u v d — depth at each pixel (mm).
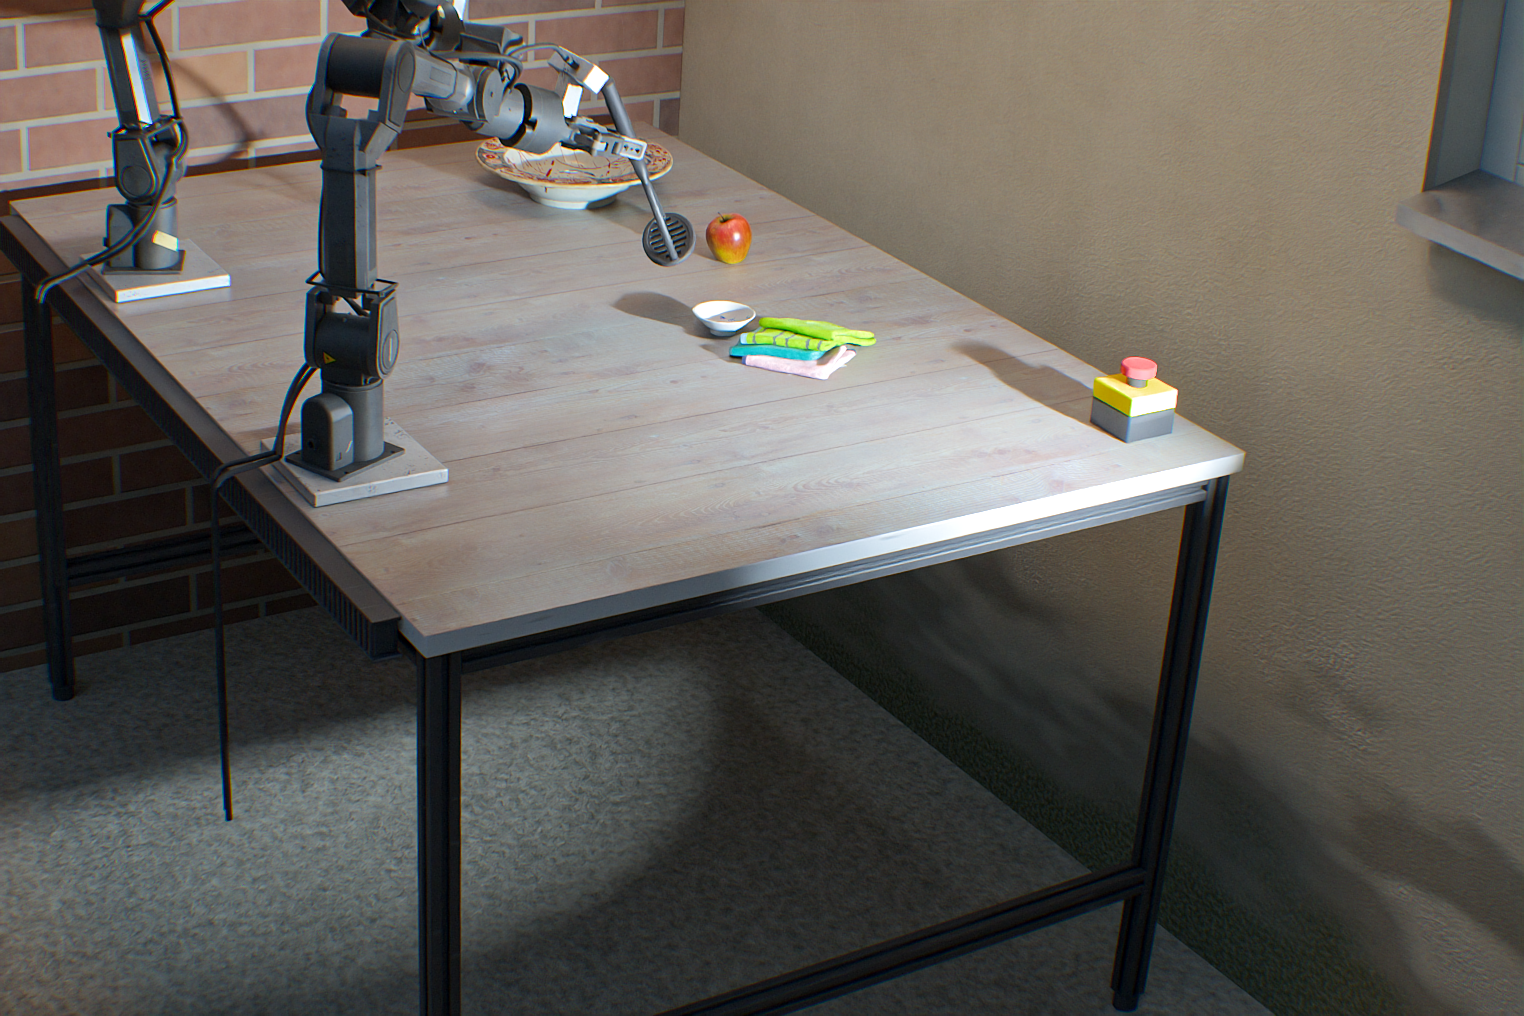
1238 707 2991
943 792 3481
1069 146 3076
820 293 3087
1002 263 3242
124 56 2871
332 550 2354
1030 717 3372
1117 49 2961
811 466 2597
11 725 3479
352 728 3541
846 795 3459
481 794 3401
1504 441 2539
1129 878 2910
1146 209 2972
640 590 2315
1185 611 2779
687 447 2622
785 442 2650
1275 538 2880
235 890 3144
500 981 3006
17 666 3626
